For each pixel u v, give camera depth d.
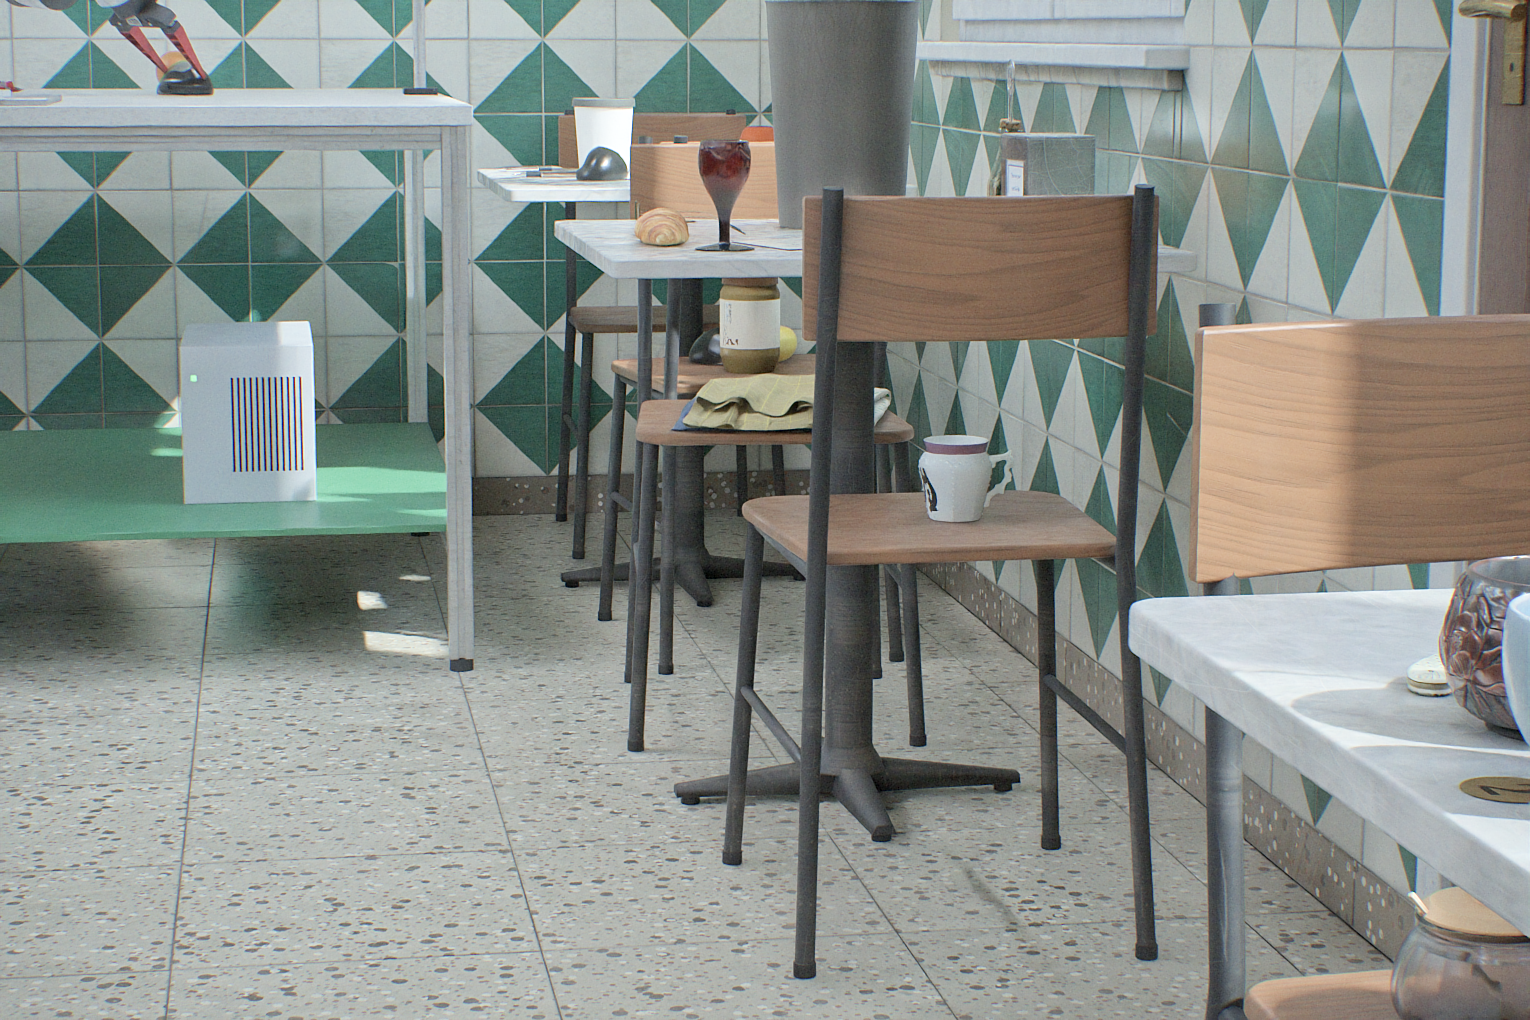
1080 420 4.270
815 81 3.701
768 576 5.309
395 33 5.774
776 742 4.069
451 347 4.424
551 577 5.294
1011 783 3.803
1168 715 3.882
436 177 5.836
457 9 5.787
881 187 3.750
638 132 5.795
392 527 4.492
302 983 3.035
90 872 3.433
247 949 3.146
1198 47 3.686
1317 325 1.678
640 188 4.291
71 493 4.795
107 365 5.787
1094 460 4.203
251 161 5.768
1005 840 3.579
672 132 5.806
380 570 5.359
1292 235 3.361
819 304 2.953
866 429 3.679
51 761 3.954
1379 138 3.089
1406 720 1.085
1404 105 3.019
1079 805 3.742
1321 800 3.315
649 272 3.272
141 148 4.295
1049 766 3.509
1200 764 3.751
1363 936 3.197
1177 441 3.811
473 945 3.162
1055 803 3.523
